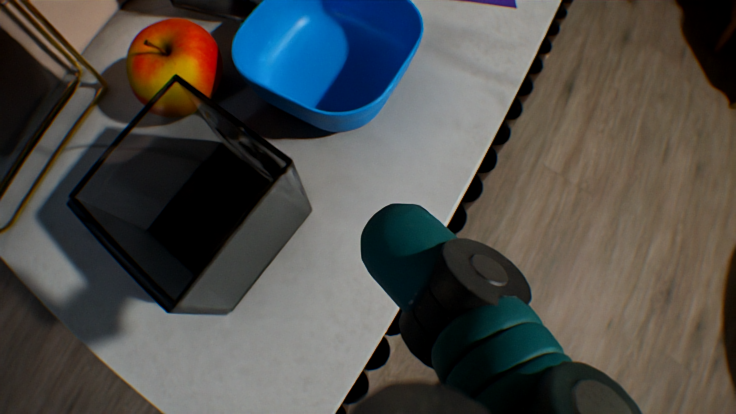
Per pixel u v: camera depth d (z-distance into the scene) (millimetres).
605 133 1096
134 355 206
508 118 318
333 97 247
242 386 204
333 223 230
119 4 272
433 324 72
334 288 220
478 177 276
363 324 215
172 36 205
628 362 913
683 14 1263
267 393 203
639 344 925
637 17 1240
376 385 902
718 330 931
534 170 1057
